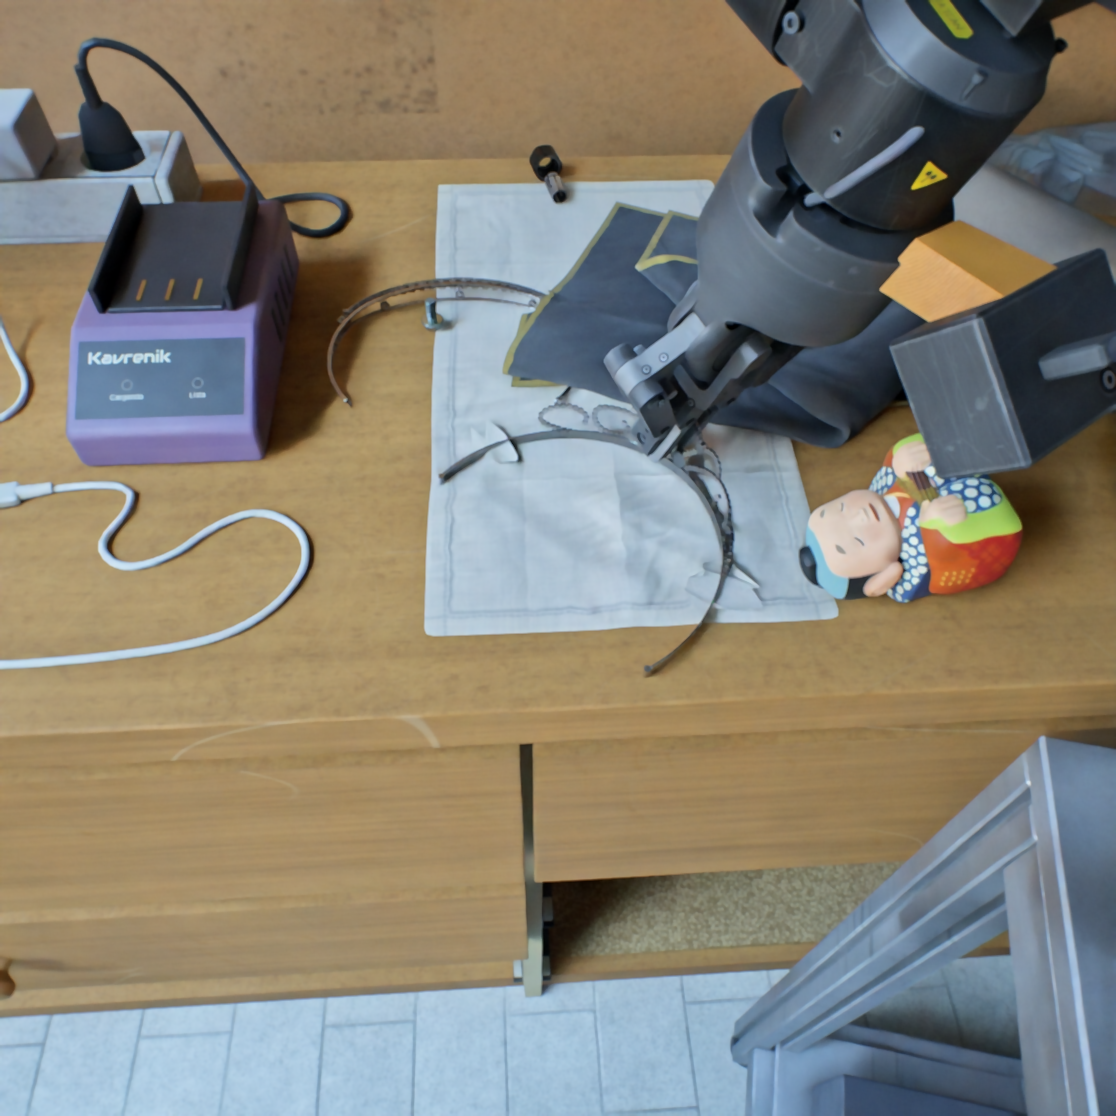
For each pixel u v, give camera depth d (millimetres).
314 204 582
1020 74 231
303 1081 947
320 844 495
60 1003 942
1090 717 431
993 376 245
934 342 255
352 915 614
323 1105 934
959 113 234
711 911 1011
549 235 564
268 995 961
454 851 518
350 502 434
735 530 427
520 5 568
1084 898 338
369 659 383
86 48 487
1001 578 414
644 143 648
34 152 511
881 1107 726
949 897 445
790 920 1007
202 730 367
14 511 428
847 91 247
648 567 412
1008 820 410
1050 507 439
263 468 447
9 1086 940
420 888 598
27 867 497
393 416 469
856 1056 836
